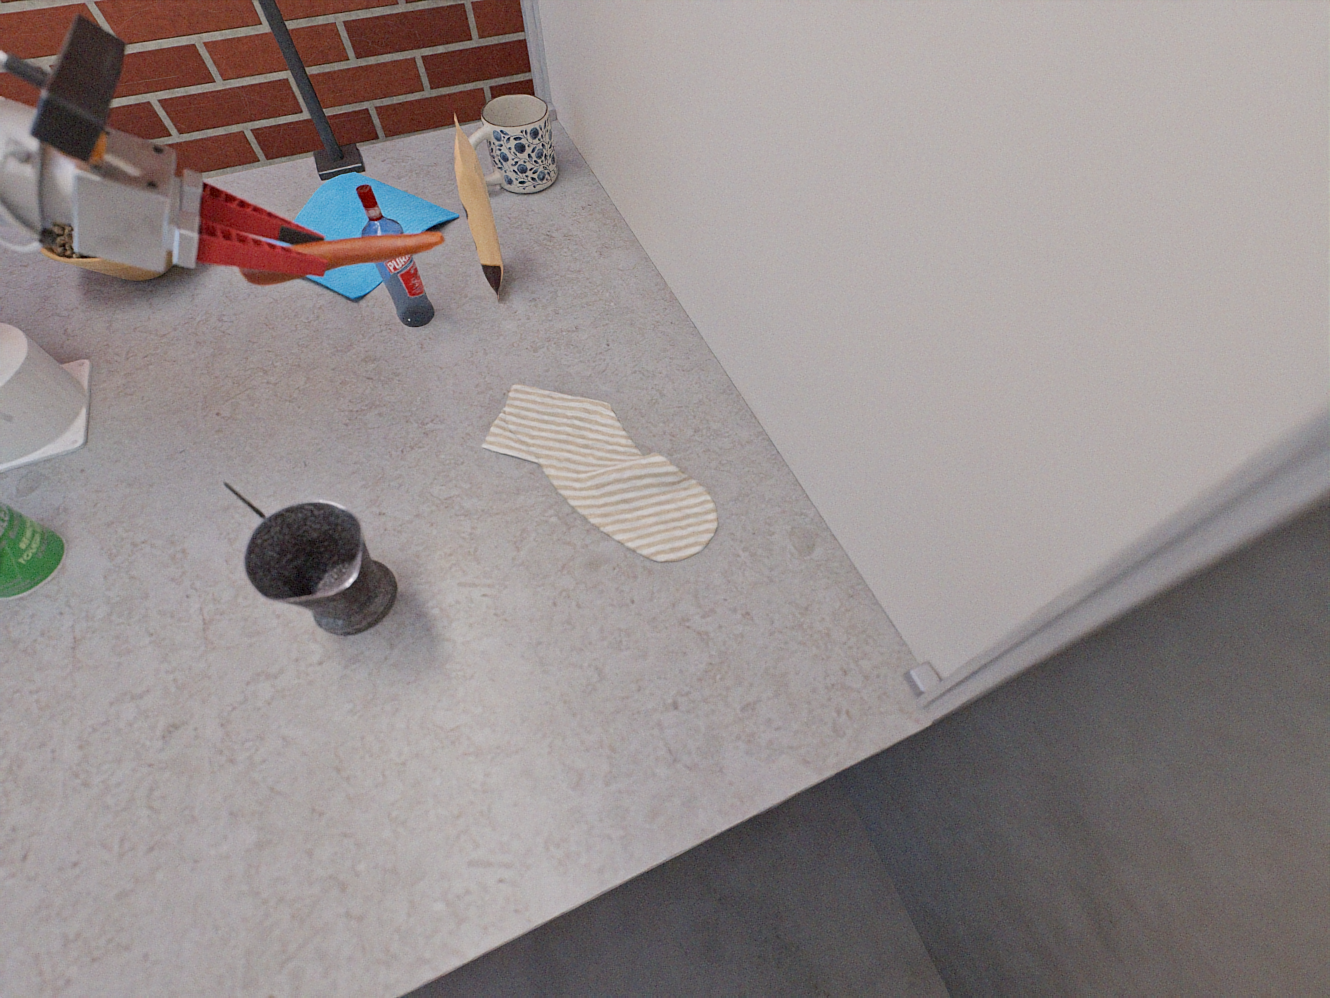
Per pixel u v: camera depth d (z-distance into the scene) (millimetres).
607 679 488
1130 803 503
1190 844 460
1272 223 197
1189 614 403
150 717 471
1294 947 408
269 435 616
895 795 946
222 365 667
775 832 1123
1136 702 465
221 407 635
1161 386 246
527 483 587
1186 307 228
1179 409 242
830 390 479
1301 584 336
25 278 741
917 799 877
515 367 668
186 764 453
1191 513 232
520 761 455
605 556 546
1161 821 479
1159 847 489
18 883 413
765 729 469
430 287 736
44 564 523
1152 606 426
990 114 274
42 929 400
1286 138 187
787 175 434
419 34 996
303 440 613
